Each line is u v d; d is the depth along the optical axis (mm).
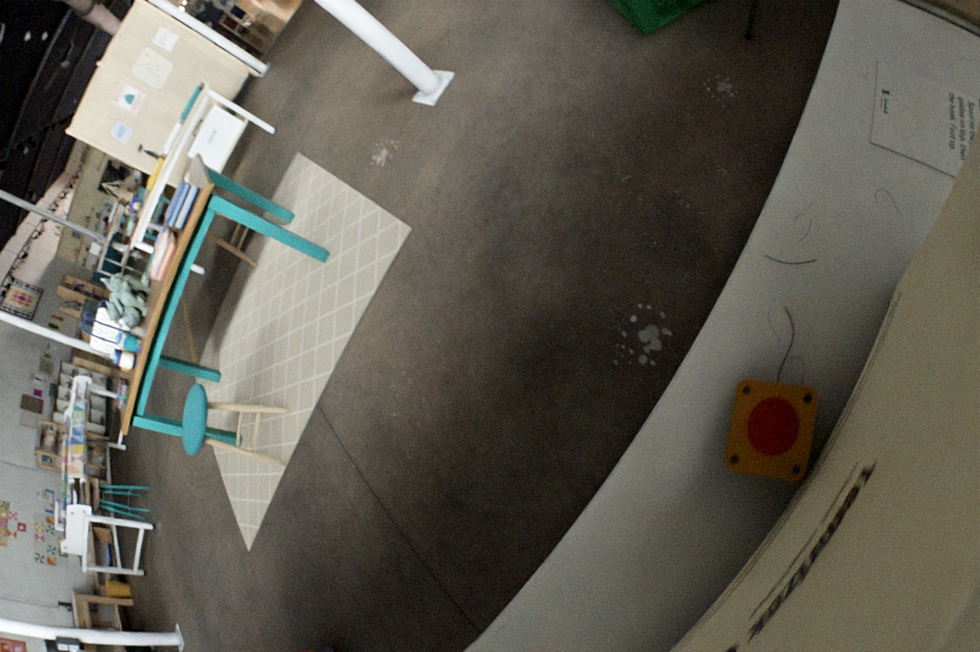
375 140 2245
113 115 3626
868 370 241
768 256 356
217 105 4574
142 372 1690
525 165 1568
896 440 108
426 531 1382
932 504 57
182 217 1580
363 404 1716
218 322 2930
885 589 56
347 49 3029
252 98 4511
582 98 1503
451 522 1338
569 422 1215
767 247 359
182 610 2467
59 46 4888
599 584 364
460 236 1654
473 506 1311
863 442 158
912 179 275
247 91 4889
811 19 1024
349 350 1858
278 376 2163
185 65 4009
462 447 1394
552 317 1338
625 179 1316
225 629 2011
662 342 1124
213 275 3316
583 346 1254
